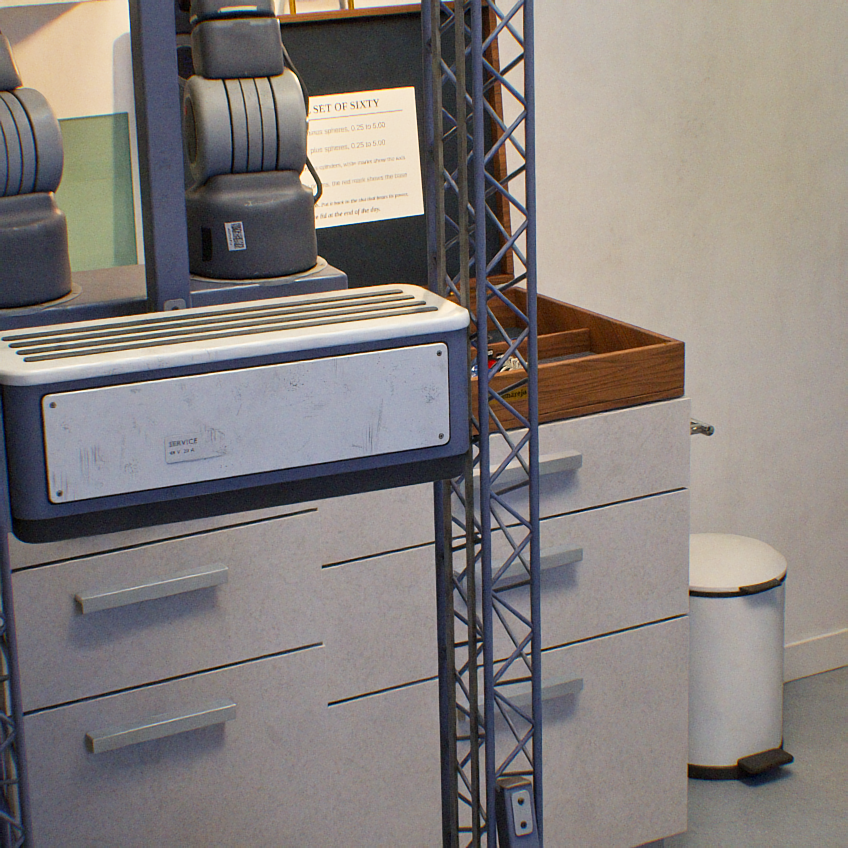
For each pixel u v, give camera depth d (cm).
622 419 310.9
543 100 358.3
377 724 301.8
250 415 194.5
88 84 318.1
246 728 288.8
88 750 277.6
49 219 217.3
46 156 215.8
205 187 225.7
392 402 199.9
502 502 208.5
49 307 217.0
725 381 391.7
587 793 323.9
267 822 293.9
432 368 200.7
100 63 318.3
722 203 381.9
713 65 374.0
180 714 281.5
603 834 327.4
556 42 356.9
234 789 290.1
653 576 320.6
